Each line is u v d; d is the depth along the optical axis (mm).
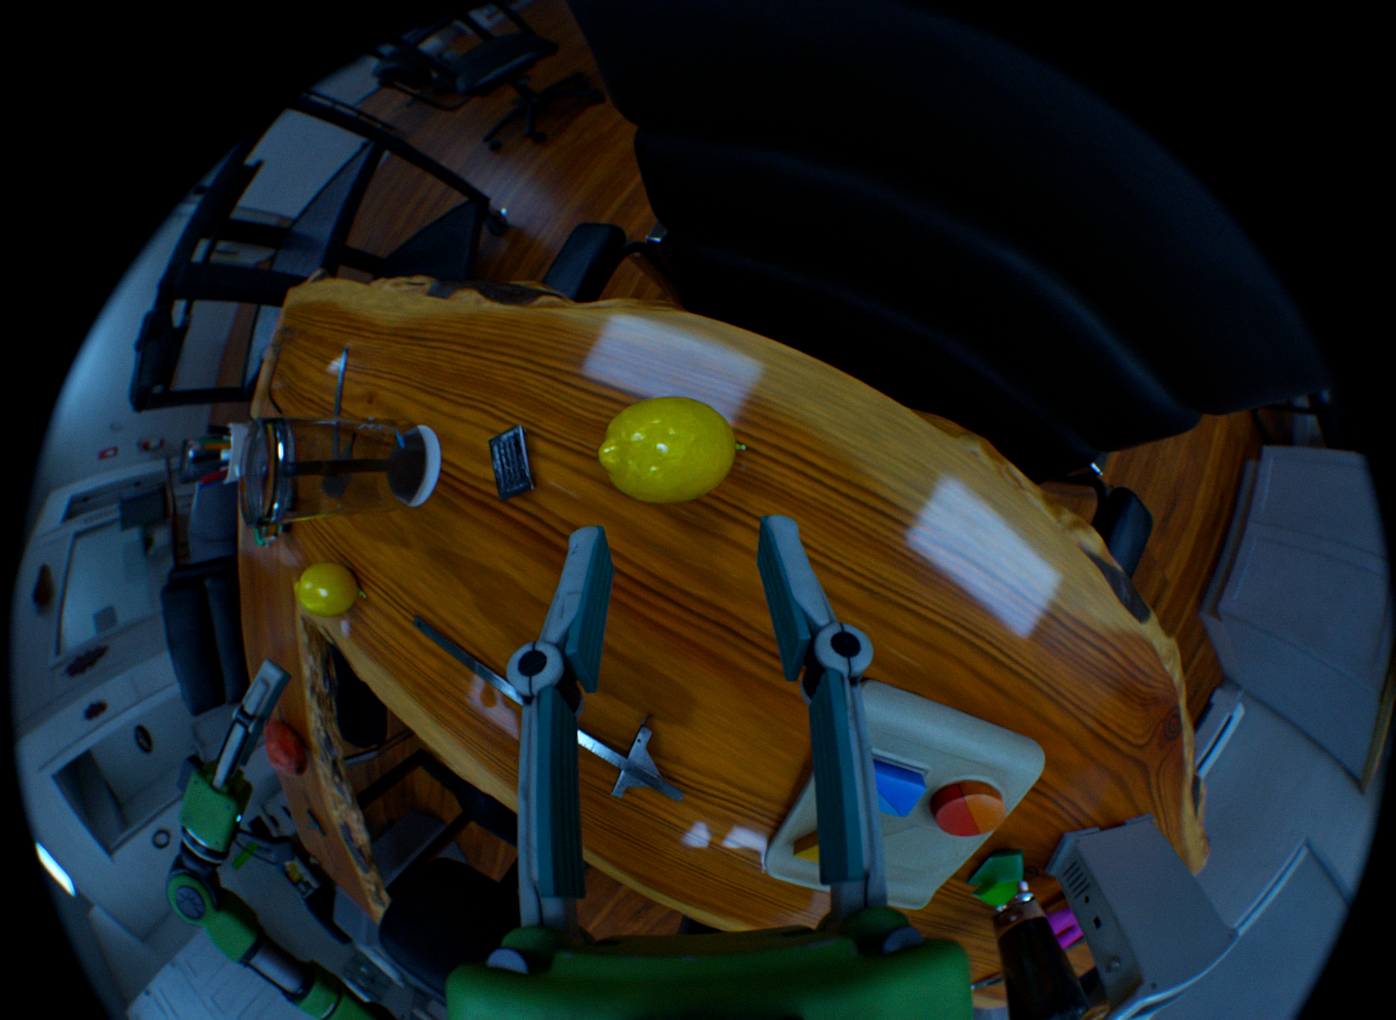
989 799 220
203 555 744
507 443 232
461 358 223
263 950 155
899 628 231
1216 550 524
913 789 231
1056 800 240
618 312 195
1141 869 168
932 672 235
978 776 231
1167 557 630
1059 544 184
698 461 174
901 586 222
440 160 496
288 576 370
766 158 110
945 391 267
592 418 226
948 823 236
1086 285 77
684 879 352
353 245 711
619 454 168
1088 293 84
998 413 248
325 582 279
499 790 369
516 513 261
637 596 263
